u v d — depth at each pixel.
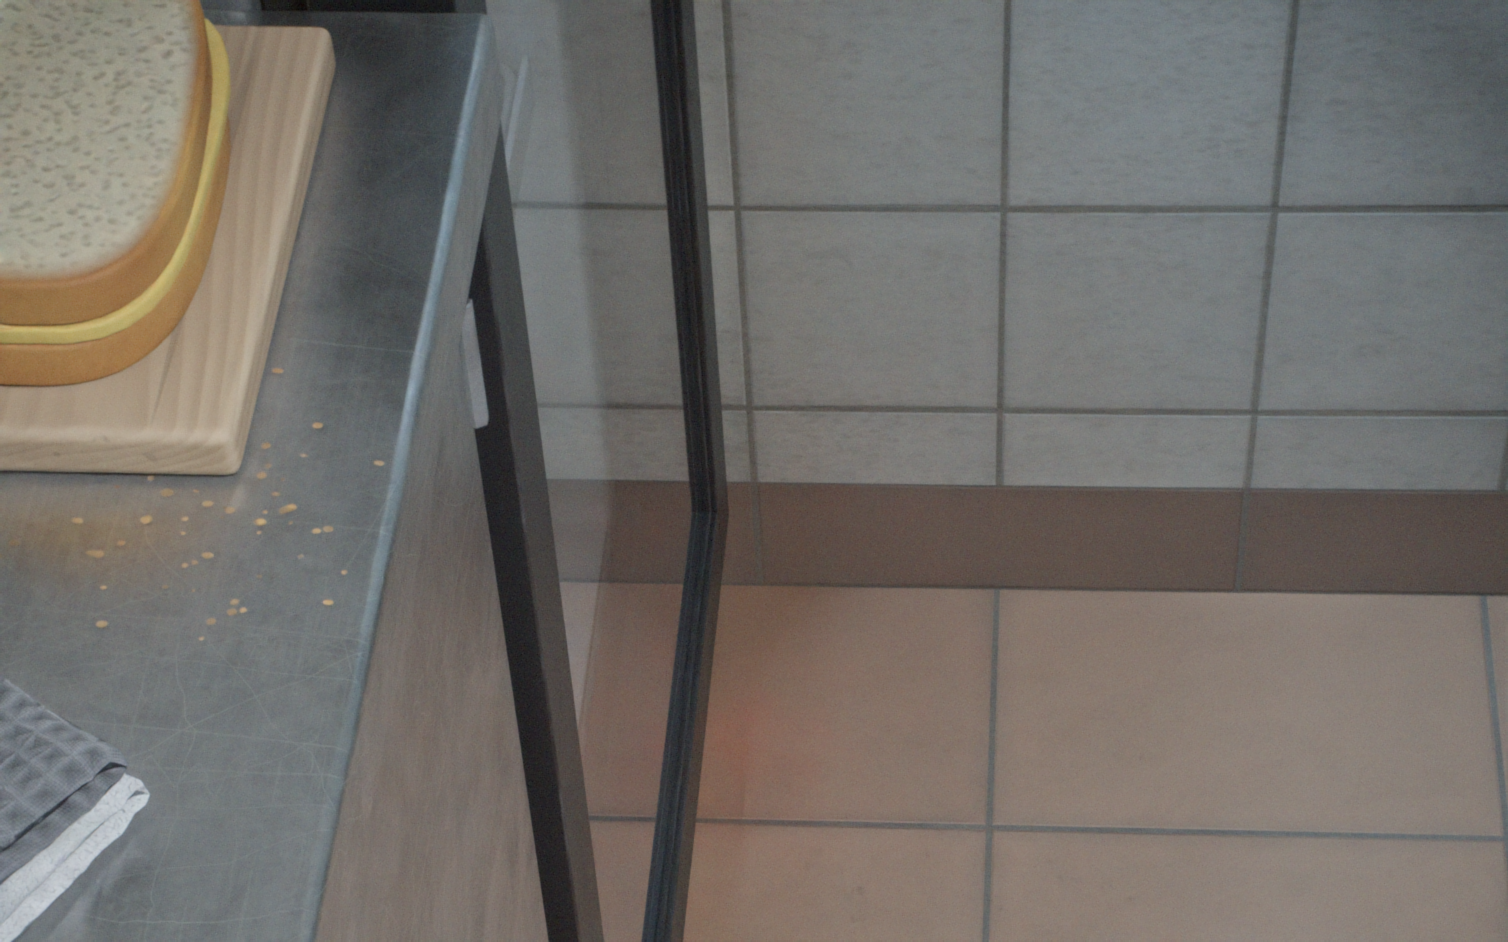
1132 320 1.951
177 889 0.802
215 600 0.866
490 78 1.022
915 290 1.945
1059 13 1.797
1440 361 1.960
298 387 0.918
